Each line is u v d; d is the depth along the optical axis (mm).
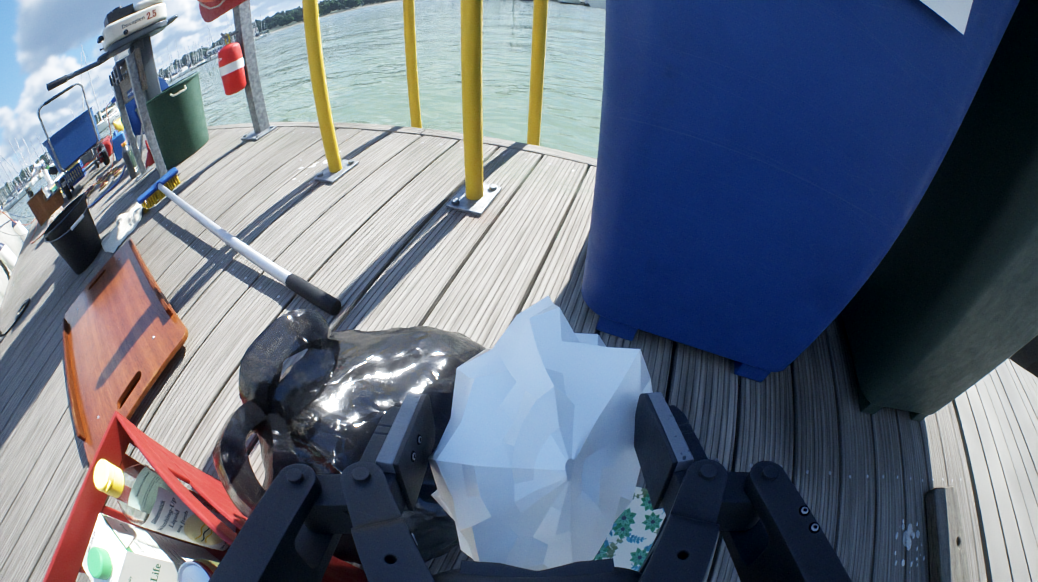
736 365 478
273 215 747
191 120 1071
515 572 54
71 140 1017
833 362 474
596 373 120
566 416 108
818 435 379
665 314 453
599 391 117
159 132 936
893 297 334
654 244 387
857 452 335
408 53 954
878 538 204
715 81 236
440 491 105
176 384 408
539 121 996
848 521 254
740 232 324
